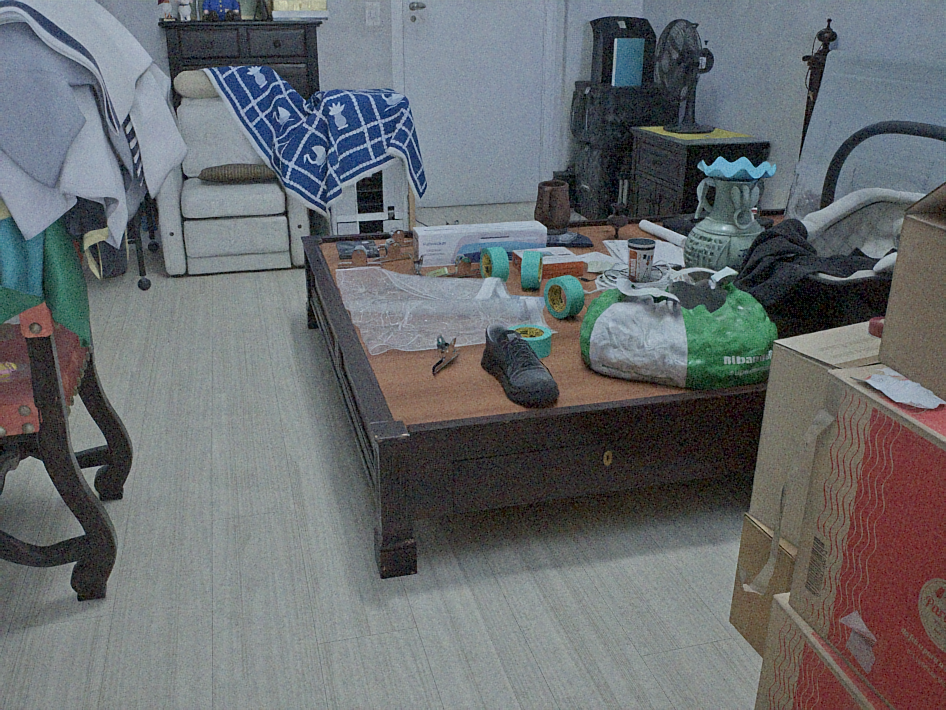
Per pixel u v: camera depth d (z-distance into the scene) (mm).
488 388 2003
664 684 1573
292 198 3833
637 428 1909
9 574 1863
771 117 3897
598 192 4700
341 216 3853
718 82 4287
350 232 3888
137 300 3563
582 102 4703
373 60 4754
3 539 1689
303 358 2995
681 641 1679
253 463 2319
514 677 1589
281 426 2520
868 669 1072
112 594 1804
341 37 4668
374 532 1886
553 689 1562
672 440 1946
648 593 1816
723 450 1994
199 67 4169
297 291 3677
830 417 1093
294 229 3885
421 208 5132
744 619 1678
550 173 5231
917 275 1038
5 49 1321
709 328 1995
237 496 2165
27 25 1363
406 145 3718
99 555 1752
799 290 2392
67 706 1514
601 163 4637
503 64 4945
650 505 2133
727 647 1663
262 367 2921
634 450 1929
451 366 2122
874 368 1100
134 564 1901
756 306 2069
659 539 1999
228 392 2735
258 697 1540
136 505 2123
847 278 2105
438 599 1797
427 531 2026
